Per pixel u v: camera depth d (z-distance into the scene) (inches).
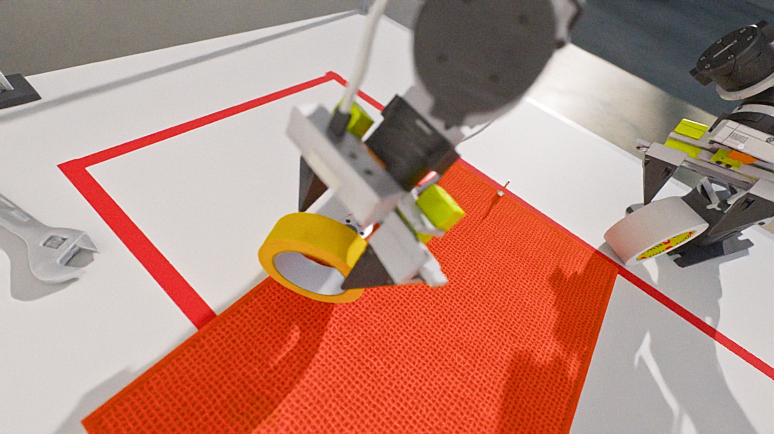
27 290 12.26
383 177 7.66
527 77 5.40
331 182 7.86
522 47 5.31
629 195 24.25
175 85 21.53
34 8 33.65
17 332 11.39
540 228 19.94
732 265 21.60
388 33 33.76
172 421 10.66
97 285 12.87
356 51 29.79
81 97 19.10
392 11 74.27
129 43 41.56
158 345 12.01
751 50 14.57
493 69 5.48
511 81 5.47
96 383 10.95
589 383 14.47
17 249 13.10
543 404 13.40
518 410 13.06
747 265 21.92
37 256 12.61
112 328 12.05
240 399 11.41
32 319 11.72
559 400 13.64
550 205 21.65
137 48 42.54
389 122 9.29
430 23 5.50
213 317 12.99
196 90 21.65
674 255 21.04
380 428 11.72
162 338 12.18
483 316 15.38
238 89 22.65
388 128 9.25
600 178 24.89
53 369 10.95
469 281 16.45
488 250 17.99
